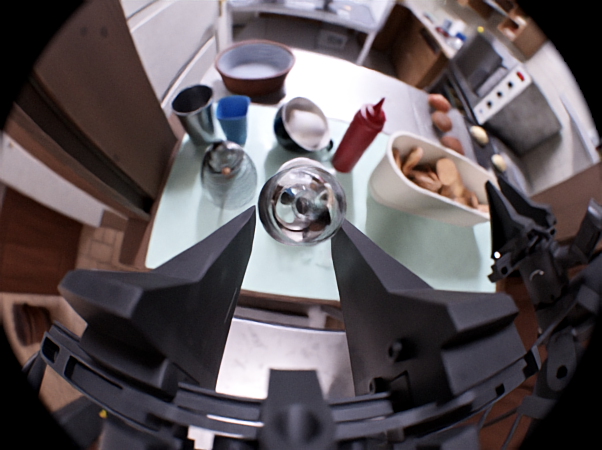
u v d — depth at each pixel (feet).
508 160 2.586
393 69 6.967
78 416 0.226
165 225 1.223
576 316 0.179
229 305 0.245
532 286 0.383
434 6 4.575
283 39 5.341
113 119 0.637
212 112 1.151
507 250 0.447
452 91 3.759
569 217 0.706
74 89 0.334
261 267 1.261
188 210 1.272
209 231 1.263
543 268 0.343
